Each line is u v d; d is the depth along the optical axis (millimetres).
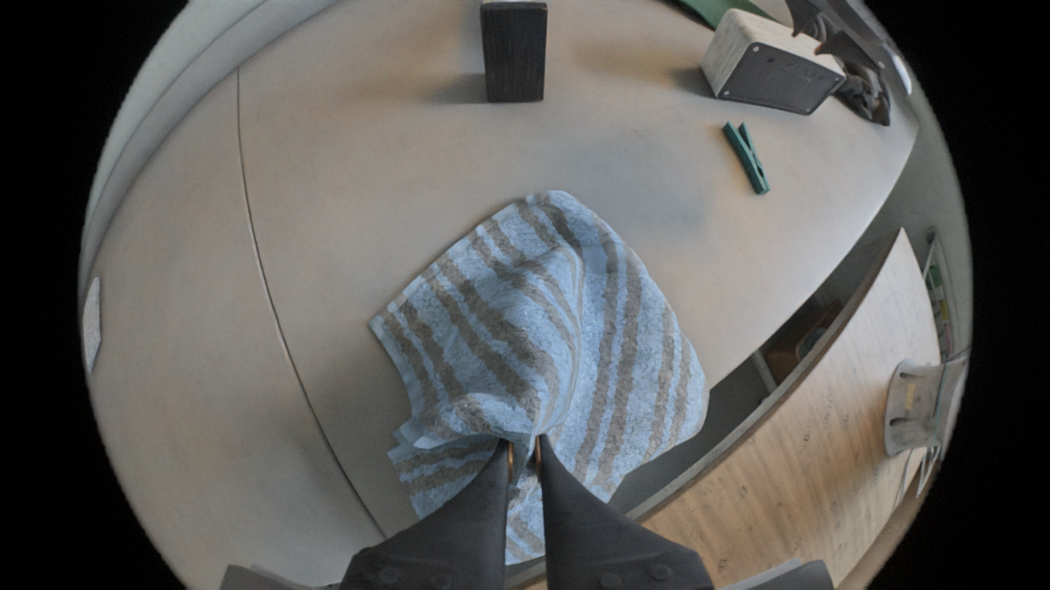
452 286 236
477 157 261
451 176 258
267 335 232
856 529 260
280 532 199
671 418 202
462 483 154
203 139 275
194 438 210
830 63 199
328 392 225
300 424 219
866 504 268
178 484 197
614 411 209
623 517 77
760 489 285
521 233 243
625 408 208
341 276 242
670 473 1051
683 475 324
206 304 236
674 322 221
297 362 228
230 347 229
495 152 262
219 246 247
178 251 246
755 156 256
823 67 200
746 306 240
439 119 269
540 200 240
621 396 212
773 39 197
